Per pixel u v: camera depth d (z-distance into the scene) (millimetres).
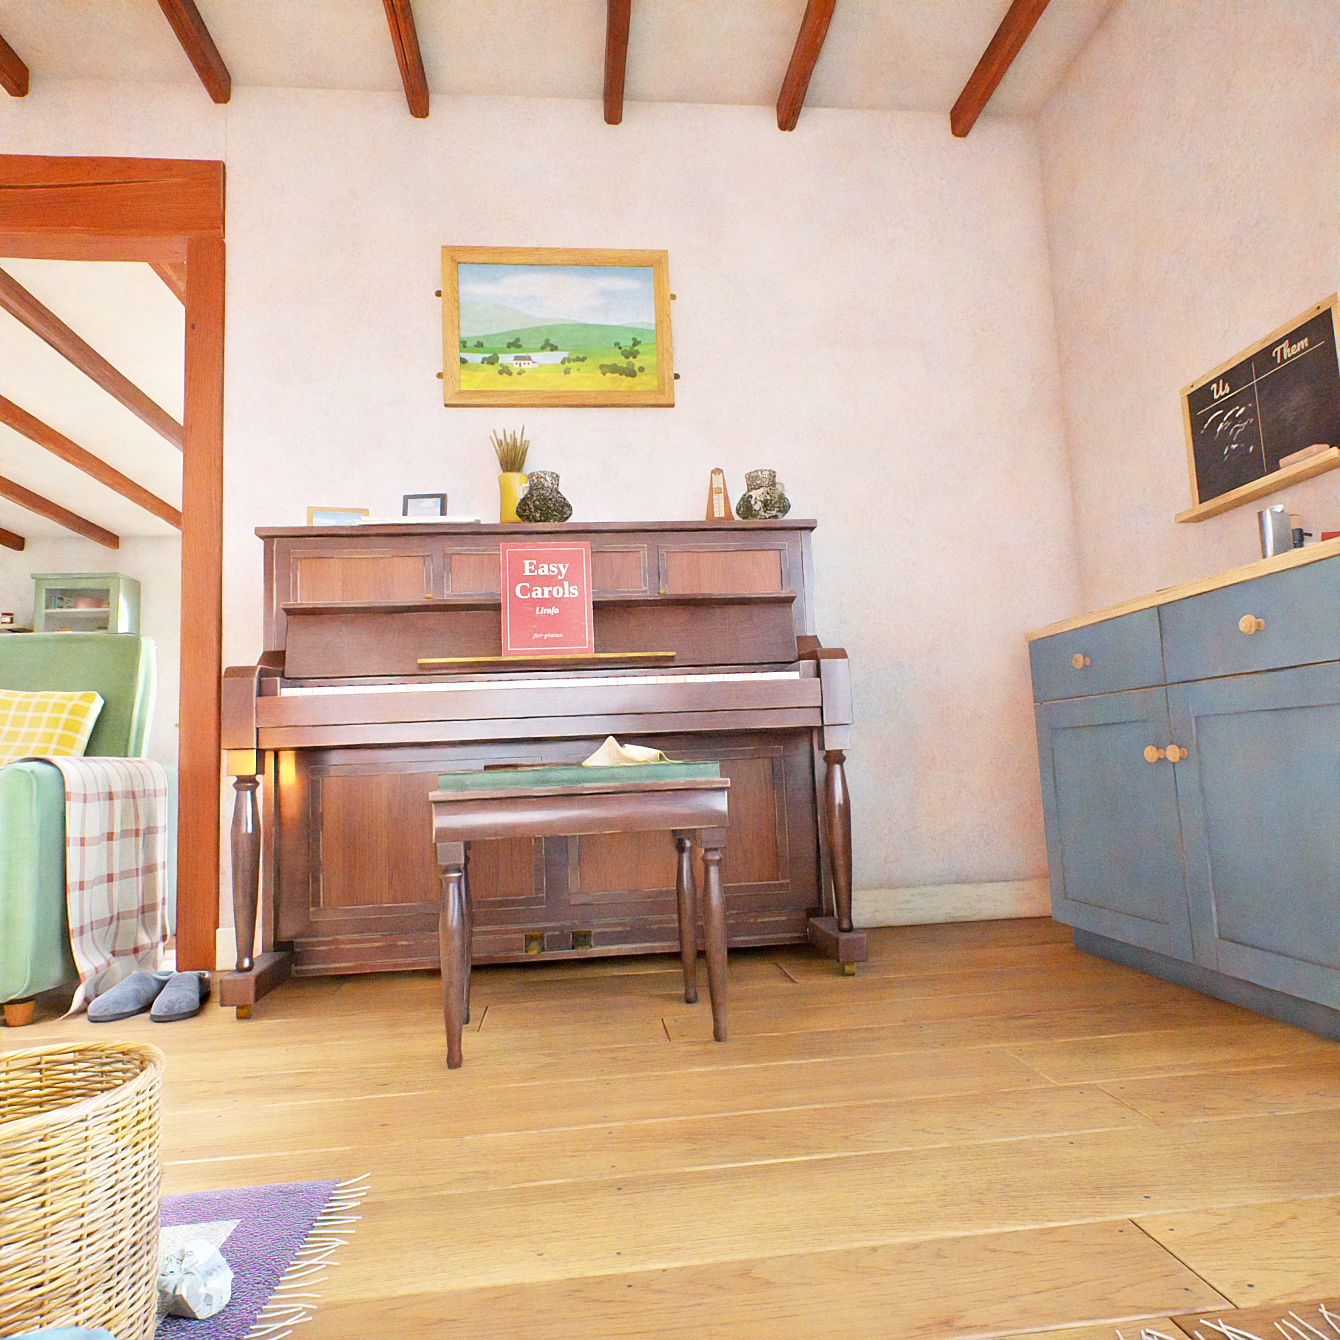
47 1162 665
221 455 2644
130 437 4862
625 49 2608
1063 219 2930
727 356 2860
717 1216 1017
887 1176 1096
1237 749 1658
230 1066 1636
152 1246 769
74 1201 678
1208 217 2276
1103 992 1871
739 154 2945
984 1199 1029
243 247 2735
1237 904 1670
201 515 2610
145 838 2470
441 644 2238
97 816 2197
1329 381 1916
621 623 2300
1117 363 2667
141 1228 744
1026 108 3040
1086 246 2806
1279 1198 1002
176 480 5571
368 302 2756
